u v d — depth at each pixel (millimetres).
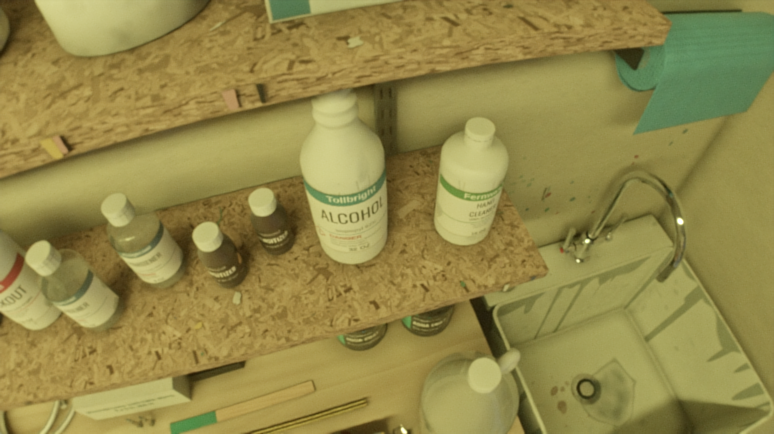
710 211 984
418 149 667
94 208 558
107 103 205
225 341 470
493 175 443
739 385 890
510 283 520
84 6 204
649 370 1170
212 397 808
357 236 478
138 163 527
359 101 562
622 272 1066
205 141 536
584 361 1196
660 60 498
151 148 516
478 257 535
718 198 950
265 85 217
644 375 1162
